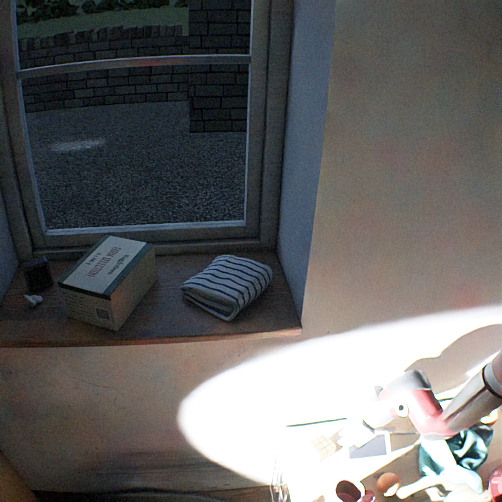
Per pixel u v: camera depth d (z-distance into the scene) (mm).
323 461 1164
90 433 1201
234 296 1027
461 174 882
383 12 674
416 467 1132
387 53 718
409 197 896
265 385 1168
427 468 1084
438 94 773
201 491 1490
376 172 852
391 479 1038
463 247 999
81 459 1283
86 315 983
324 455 1138
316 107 826
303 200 970
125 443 1249
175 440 1267
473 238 988
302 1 853
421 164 856
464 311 1132
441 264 1018
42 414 1129
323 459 1153
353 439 1075
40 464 1287
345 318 1067
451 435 889
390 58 724
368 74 737
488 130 830
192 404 1173
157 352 1040
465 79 760
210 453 1335
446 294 1080
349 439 1078
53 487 1389
